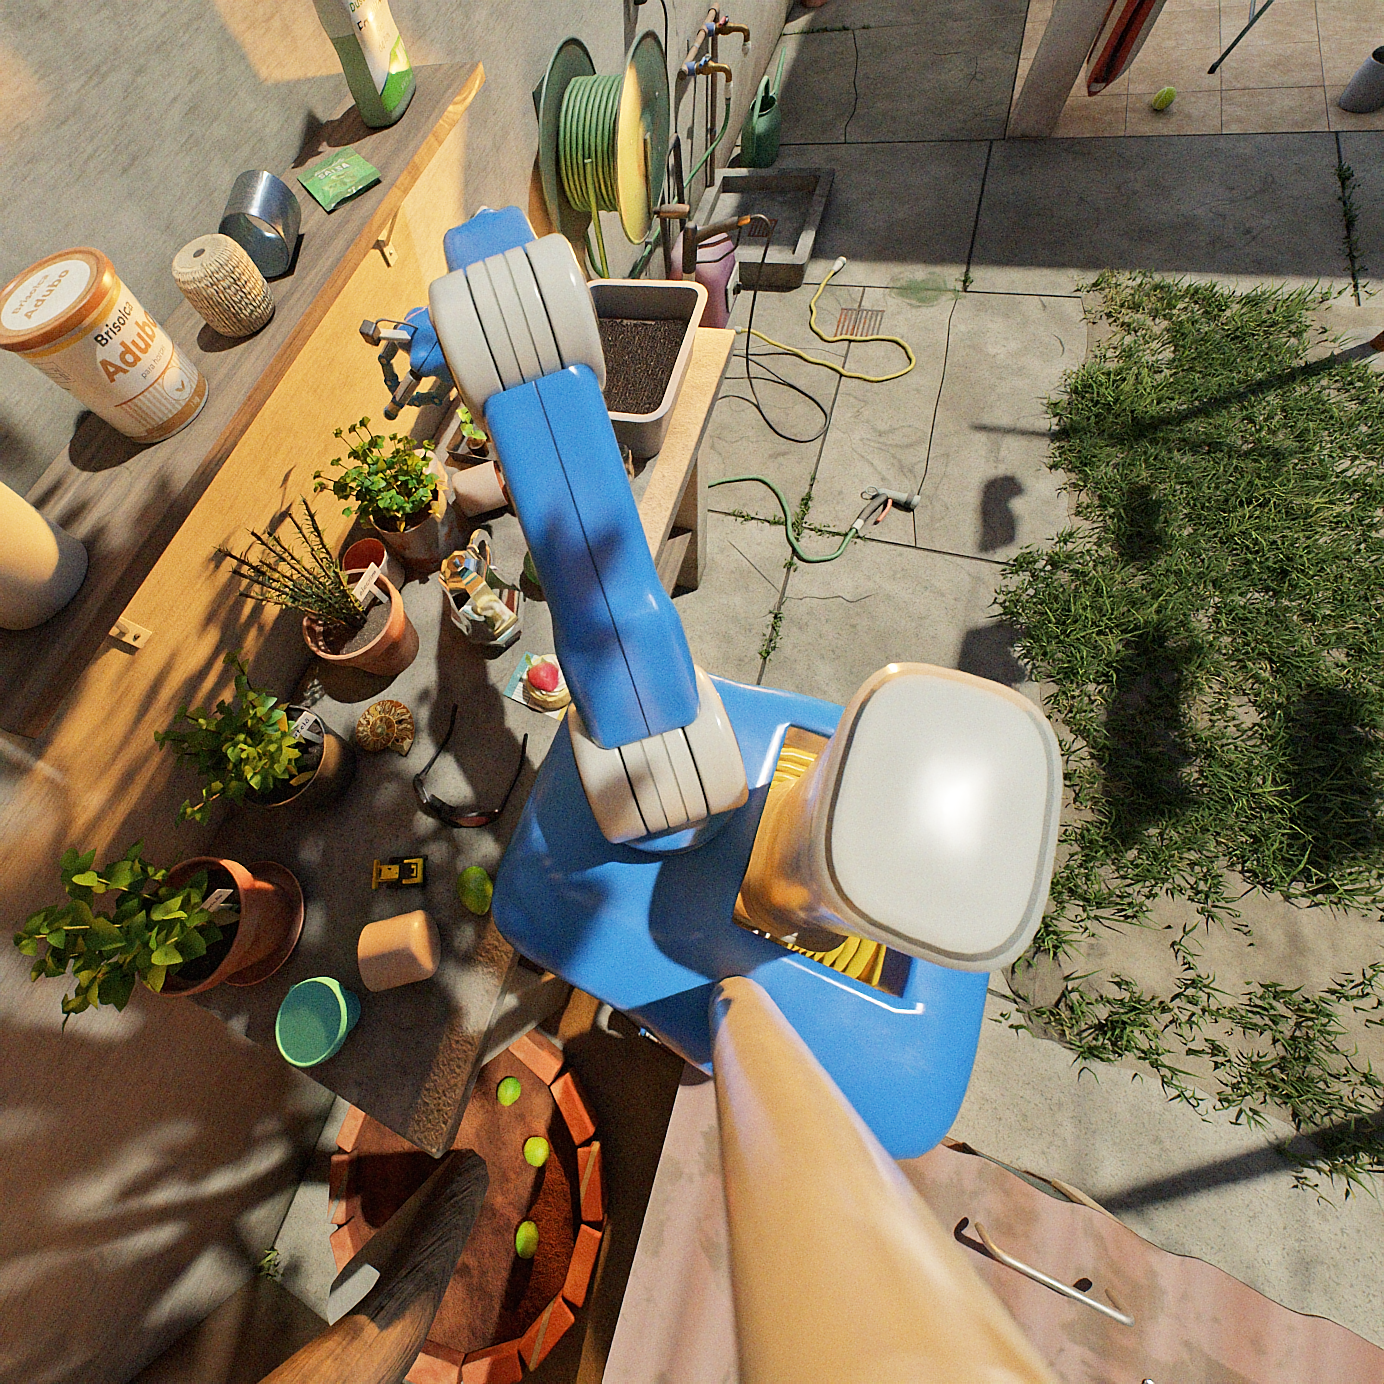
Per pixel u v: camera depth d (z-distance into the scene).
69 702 0.684
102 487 0.573
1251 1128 1.142
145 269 0.646
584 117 1.205
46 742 0.671
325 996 0.714
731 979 0.461
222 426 0.573
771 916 0.642
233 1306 1.263
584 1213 1.217
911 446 1.910
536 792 0.581
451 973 0.771
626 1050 1.404
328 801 0.886
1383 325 1.744
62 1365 0.911
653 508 1.003
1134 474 1.702
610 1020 1.435
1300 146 2.076
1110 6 2.038
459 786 0.873
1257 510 1.571
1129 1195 1.140
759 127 2.504
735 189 2.556
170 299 0.676
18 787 0.656
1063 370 1.906
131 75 0.592
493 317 0.340
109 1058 0.852
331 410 0.934
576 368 0.355
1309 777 1.324
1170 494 1.668
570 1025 1.449
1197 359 1.796
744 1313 0.108
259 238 0.680
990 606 1.650
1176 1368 0.600
